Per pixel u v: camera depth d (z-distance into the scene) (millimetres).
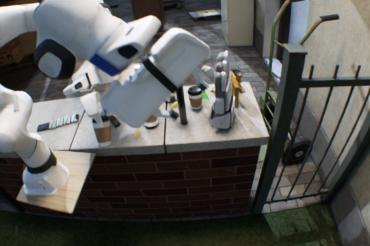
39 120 1223
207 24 4186
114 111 426
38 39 355
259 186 1328
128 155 1114
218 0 5475
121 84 419
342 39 1229
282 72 832
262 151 1958
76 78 770
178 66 410
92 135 1097
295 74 789
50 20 308
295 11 2856
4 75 3701
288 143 1716
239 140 1013
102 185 1301
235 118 1100
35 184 819
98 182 1280
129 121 441
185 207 1486
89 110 738
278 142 1031
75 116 1198
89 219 1609
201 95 1118
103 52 348
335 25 1271
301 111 941
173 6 5312
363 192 1113
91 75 784
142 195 1373
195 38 388
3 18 382
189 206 1477
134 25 350
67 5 304
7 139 592
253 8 3010
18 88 3213
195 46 397
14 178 1296
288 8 2555
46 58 359
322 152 1650
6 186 1382
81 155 993
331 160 1509
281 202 1594
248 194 1397
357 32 1058
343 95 1325
